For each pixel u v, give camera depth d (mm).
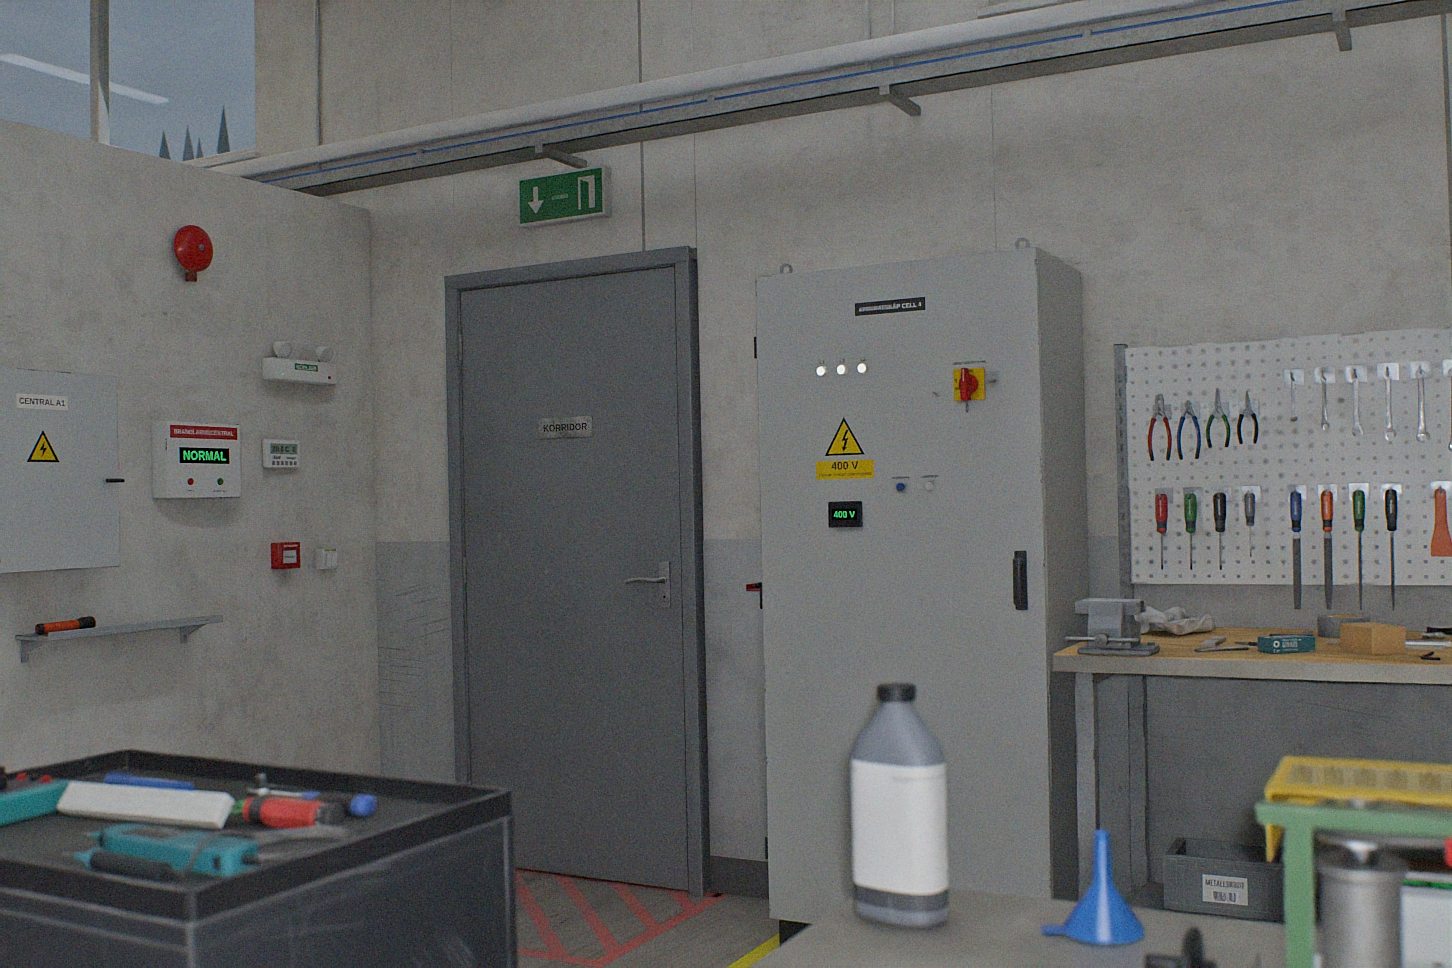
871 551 3677
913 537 3621
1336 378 3525
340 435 4978
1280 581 3592
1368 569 3491
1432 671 2819
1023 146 3967
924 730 1449
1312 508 3554
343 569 4976
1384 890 1054
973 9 4035
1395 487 3458
